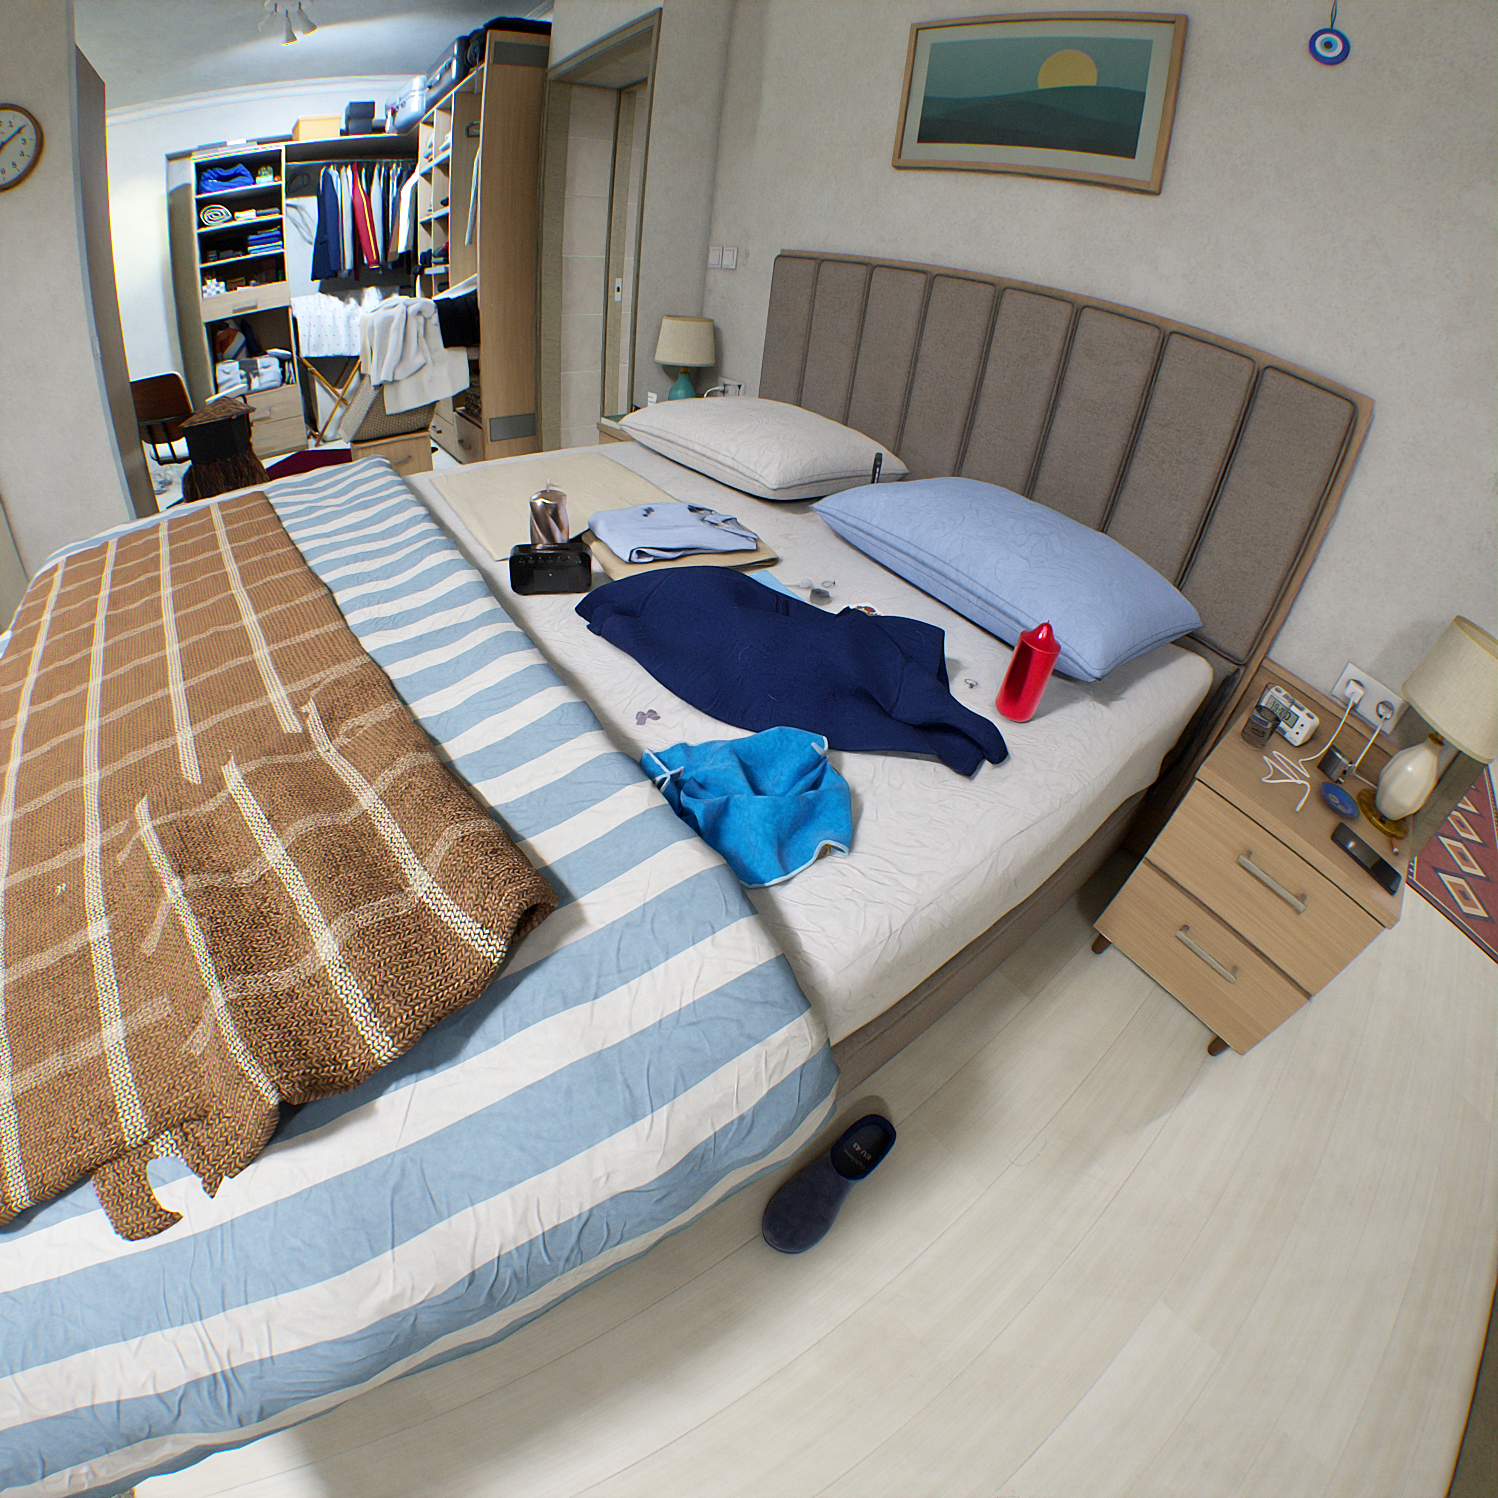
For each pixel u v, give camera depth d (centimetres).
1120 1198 88.5
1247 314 91.8
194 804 50.3
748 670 83.0
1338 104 53.6
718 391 232.9
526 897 44.1
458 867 45.6
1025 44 92.9
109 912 40.2
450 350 266.2
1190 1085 105.4
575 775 60.8
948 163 124.9
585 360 299.0
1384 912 72.6
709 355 213.9
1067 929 136.4
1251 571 104.9
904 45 115.2
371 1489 44.0
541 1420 58.5
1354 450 82.7
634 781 60.6
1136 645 93.3
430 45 238.2
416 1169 33.2
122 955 37.8
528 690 68.8
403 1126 35.0
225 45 160.2
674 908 49.8
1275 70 58.6
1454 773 83.5
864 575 120.8
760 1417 62.3
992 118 110.5
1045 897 105.1
